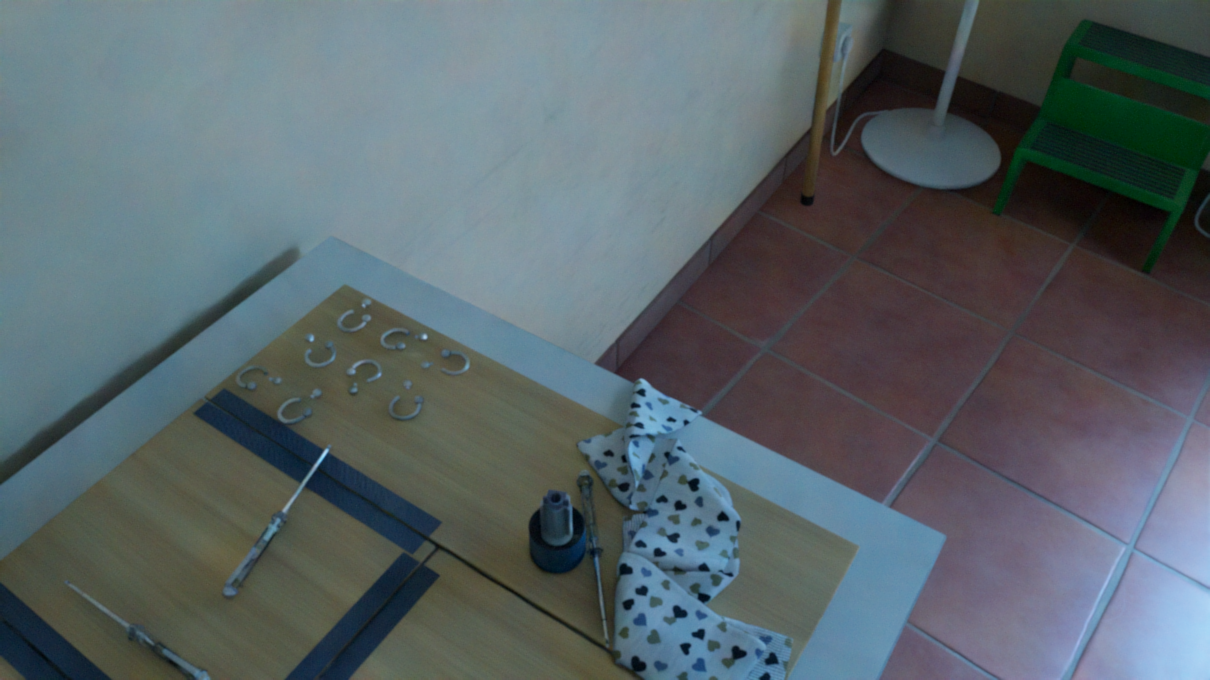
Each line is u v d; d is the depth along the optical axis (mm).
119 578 774
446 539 806
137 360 978
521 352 979
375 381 931
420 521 818
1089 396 2096
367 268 1067
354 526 814
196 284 1006
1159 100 2547
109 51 812
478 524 817
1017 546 1822
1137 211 2574
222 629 744
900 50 2968
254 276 1075
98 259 889
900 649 1672
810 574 786
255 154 1003
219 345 981
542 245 1625
